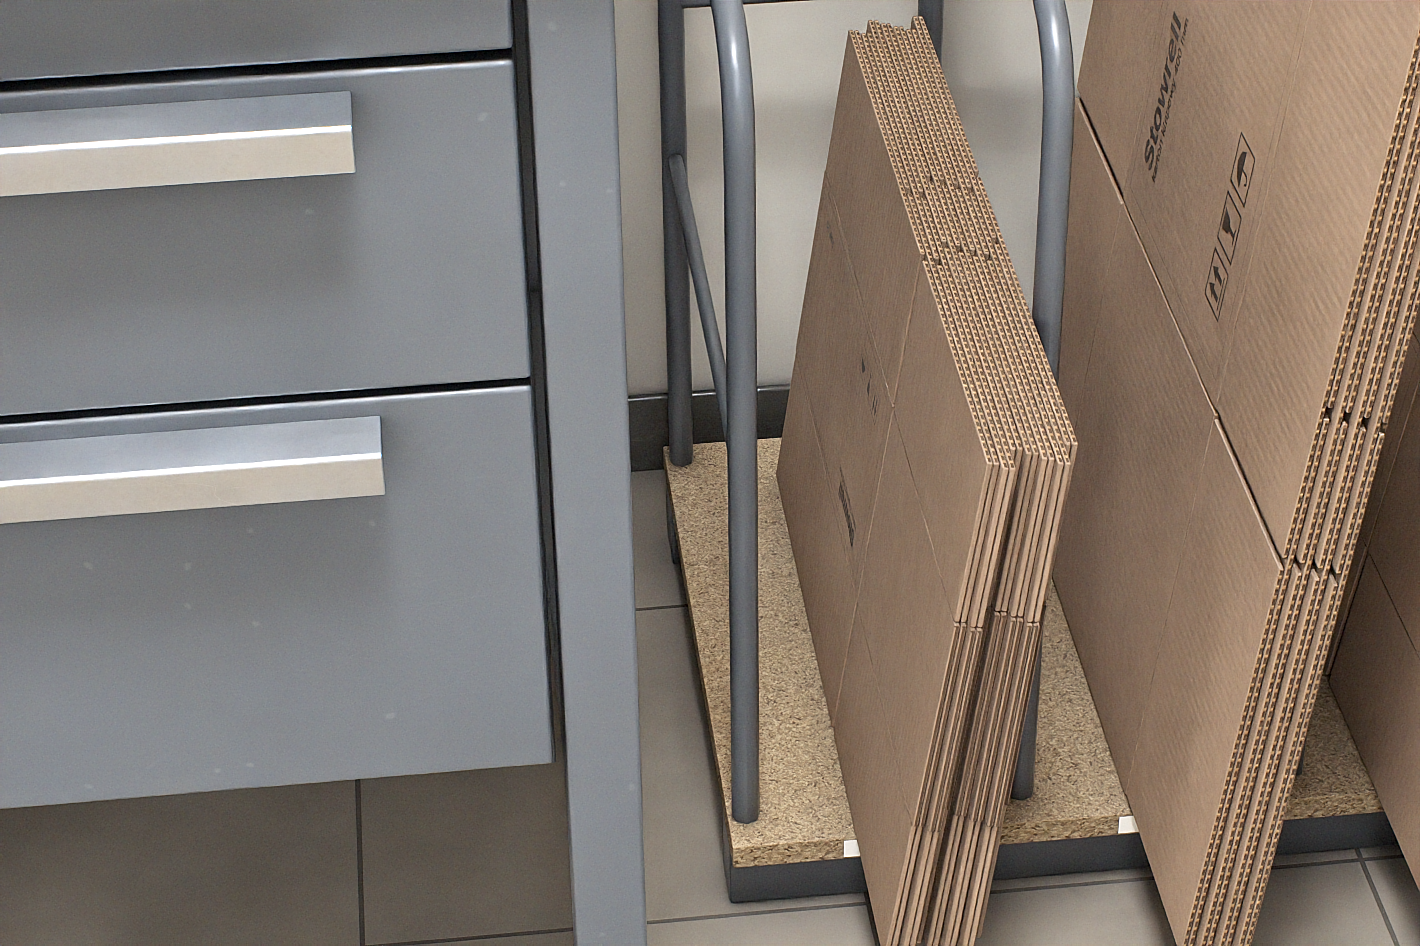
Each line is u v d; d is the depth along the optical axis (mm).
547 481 2062
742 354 1786
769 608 2177
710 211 2309
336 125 1394
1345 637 2072
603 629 1616
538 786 2130
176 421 1513
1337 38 1645
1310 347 1676
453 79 1422
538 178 1458
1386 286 1611
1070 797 2010
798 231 2328
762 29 2227
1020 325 1794
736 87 1698
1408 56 1544
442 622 1602
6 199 1432
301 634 1596
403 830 2095
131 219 1446
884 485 1934
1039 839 2001
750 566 1876
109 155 1387
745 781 1974
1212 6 1859
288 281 1474
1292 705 1763
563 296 1496
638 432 2408
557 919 2023
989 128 2295
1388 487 2009
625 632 1619
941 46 2145
